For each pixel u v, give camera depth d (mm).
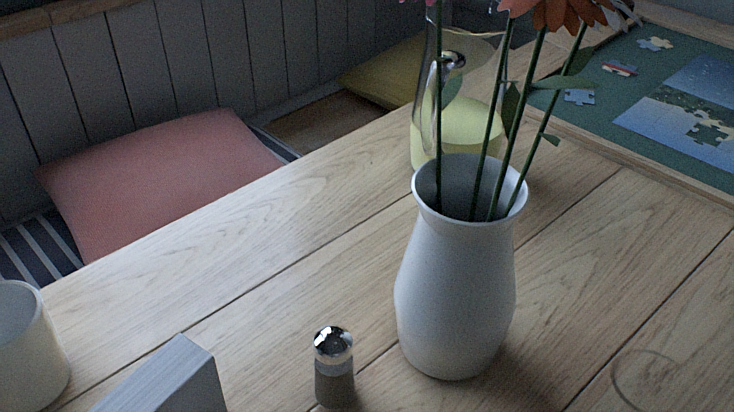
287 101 1536
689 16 1217
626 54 1070
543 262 704
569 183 813
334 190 798
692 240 733
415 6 1698
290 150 1304
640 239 734
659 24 1156
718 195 768
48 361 540
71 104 1166
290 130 1440
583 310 651
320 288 672
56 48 1099
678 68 1033
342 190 798
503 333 552
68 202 1041
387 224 750
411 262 528
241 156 1099
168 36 1236
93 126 1218
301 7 1429
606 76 1011
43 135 1158
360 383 583
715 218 763
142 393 427
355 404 566
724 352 613
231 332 626
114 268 691
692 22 1196
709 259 710
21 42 1054
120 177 1039
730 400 572
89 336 621
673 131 887
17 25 1022
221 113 1246
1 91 1070
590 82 356
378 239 730
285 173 824
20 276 1021
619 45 1095
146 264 696
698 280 685
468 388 579
